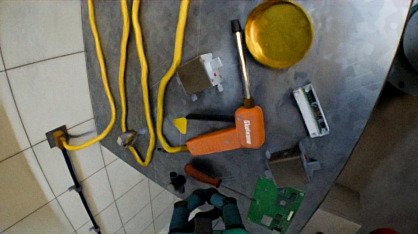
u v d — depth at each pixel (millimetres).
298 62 198
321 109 216
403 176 761
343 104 204
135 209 908
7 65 317
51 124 449
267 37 224
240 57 240
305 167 230
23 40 329
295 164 236
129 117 452
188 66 272
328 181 246
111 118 461
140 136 428
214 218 267
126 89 419
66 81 452
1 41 291
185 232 176
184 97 336
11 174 380
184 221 201
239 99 281
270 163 256
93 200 655
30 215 445
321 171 248
